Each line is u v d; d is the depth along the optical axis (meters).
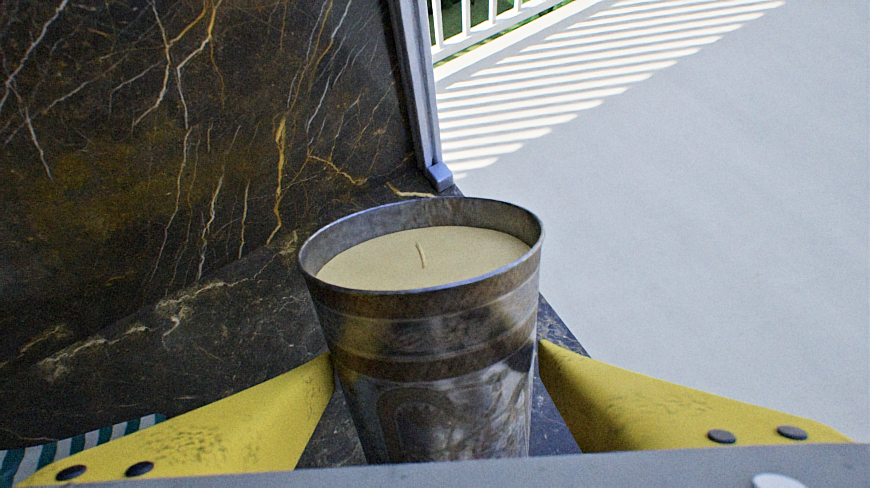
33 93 0.244
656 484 0.059
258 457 0.102
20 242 0.303
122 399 0.368
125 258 0.357
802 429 0.081
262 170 0.362
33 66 0.235
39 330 0.366
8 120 0.247
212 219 0.373
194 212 0.358
